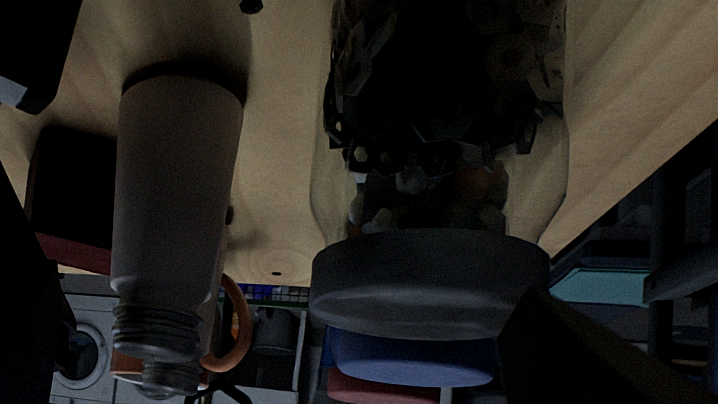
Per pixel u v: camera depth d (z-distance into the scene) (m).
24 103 0.168
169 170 0.254
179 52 0.250
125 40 0.248
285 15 0.221
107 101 0.294
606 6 0.196
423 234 0.159
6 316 0.078
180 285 0.255
